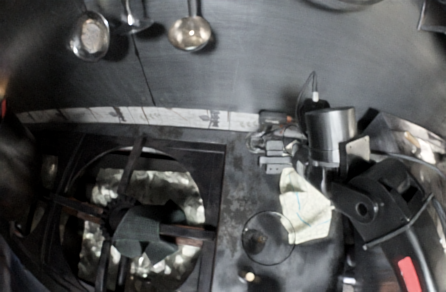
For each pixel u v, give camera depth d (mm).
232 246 420
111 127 636
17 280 474
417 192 85
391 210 91
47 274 311
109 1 263
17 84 437
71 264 470
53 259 347
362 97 415
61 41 330
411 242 65
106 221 473
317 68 378
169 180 682
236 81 457
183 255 535
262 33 331
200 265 391
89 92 523
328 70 375
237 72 431
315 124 170
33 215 510
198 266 391
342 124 151
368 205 111
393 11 156
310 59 362
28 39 268
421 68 227
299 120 248
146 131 622
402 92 340
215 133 615
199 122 629
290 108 513
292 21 293
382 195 101
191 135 610
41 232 386
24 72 391
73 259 484
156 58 411
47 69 410
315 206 449
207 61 412
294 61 377
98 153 571
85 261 486
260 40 346
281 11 279
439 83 201
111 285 450
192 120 623
